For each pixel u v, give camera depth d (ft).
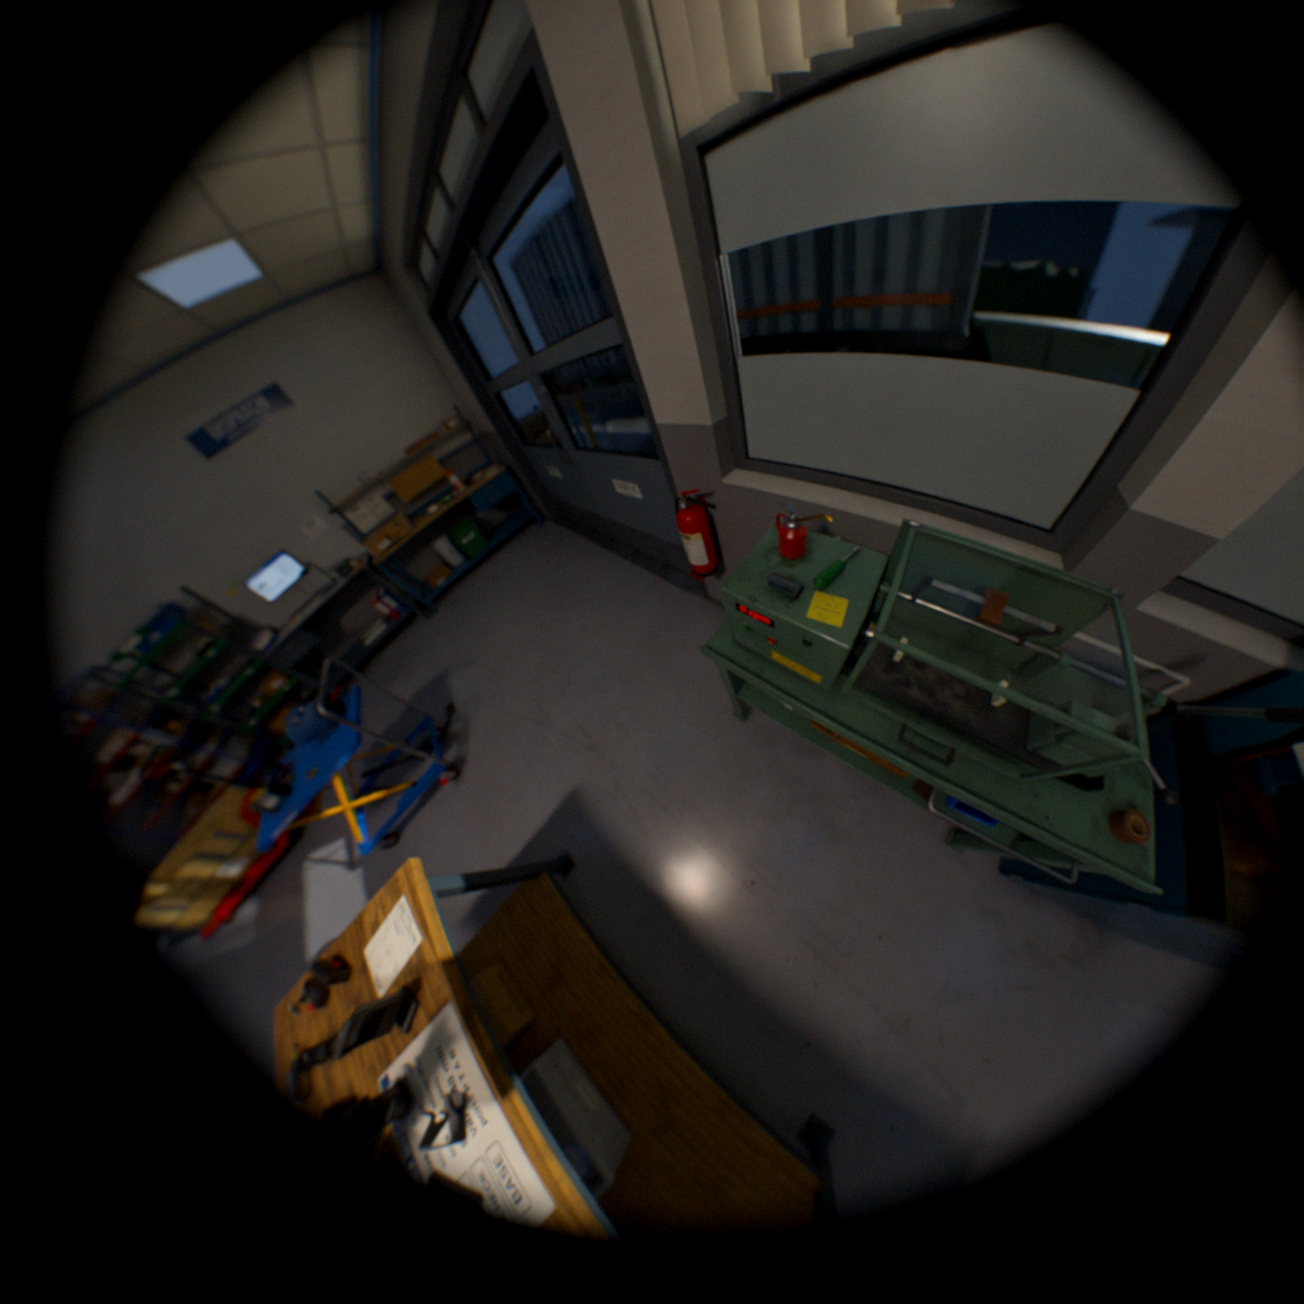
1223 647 0.916
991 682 1.078
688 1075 1.409
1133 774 1.139
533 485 9.884
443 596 9.641
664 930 2.856
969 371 1.581
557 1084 1.222
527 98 1.214
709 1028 1.981
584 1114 1.062
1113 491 1.281
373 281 4.947
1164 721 1.347
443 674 6.884
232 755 4.252
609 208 1.763
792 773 4.037
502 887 3.370
